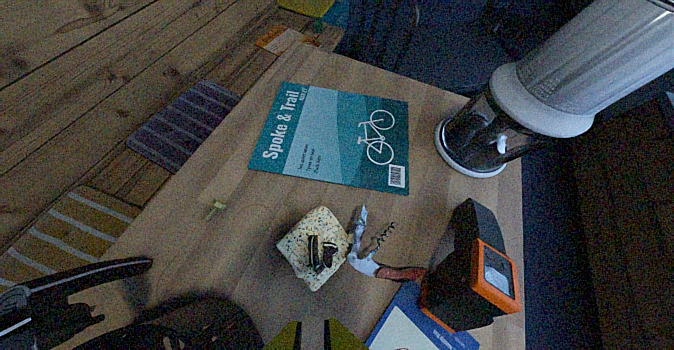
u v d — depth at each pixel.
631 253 0.788
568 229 1.041
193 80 0.729
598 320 0.825
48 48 0.408
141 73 0.573
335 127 0.332
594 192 0.987
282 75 0.386
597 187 0.984
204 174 0.286
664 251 0.714
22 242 0.436
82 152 0.519
